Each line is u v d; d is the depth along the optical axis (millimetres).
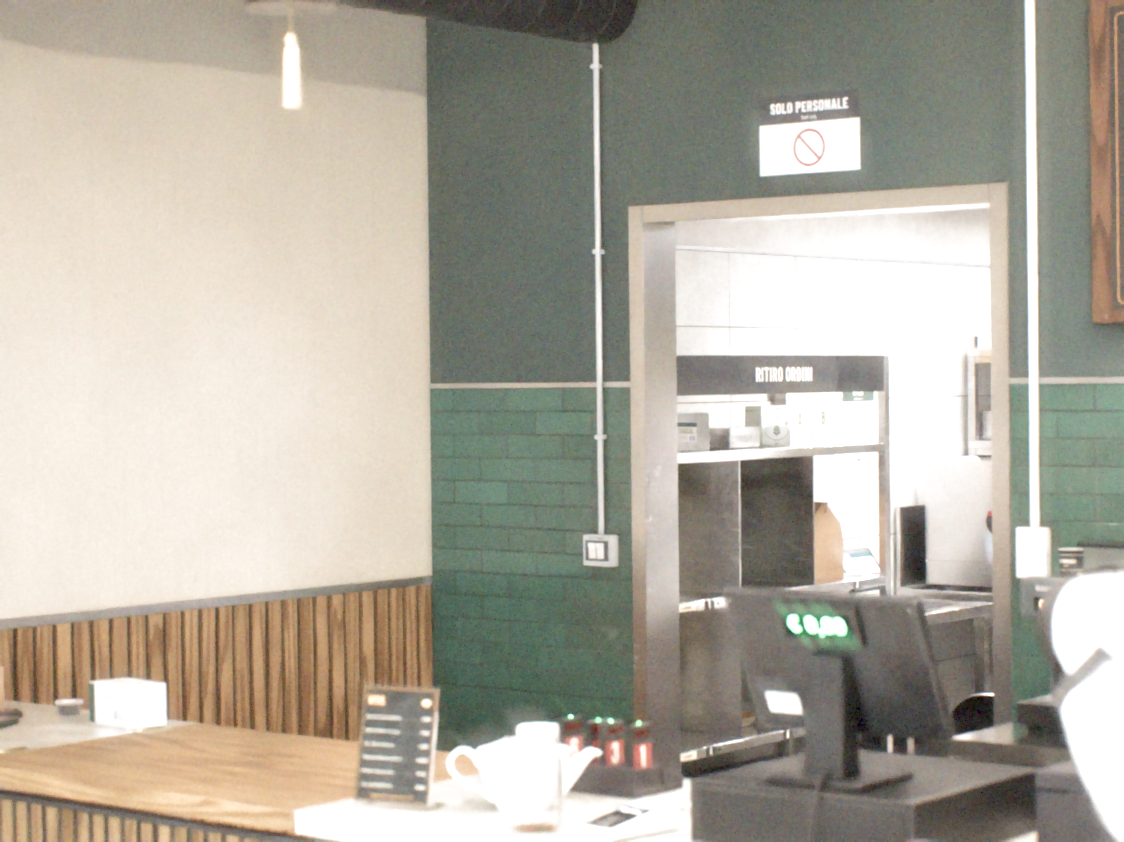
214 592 6412
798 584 7842
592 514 6693
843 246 8773
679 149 6488
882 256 8979
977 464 8919
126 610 6170
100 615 6104
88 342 6082
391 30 6935
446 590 7030
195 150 6358
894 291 9038
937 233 9286
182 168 6323
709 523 7600
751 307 8318
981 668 8618
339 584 6775
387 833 4083
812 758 3839
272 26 6572
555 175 6754
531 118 6804
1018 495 5874
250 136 6510
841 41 6166
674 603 6672
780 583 7888
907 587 9049
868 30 6116
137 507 6206
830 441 8698
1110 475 5722
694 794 3896
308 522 6681
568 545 6746
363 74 6847
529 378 6826
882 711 3834
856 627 3769
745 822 3835
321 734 6712
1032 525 5836
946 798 3720
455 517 7003
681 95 6480
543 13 6306
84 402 6072
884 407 8129
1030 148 5819
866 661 3806
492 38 6887
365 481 6855
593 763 4378
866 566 8666
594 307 6677
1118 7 5651
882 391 8132
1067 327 5788
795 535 7895
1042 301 5828
